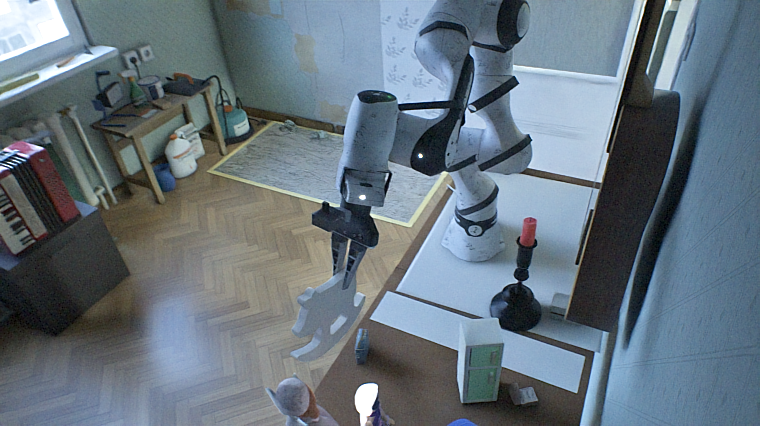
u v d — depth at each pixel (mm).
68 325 2419
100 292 2536
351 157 876
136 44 3100
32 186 2154
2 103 2384
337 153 3505
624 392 879
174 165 3305
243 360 2215
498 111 1235
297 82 3618
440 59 977
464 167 1309
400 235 2803
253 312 2426
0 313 2481
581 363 1194
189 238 2882
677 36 2309
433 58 989
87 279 2451
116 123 2904
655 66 2522
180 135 3403
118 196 3229
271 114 3903
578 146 2794
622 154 841
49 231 2263
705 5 1265
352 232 932
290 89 3686
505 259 1479
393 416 1118
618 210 894
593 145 2755
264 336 2311
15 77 2573
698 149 790
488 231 1436
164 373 2185
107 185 3103
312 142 3642
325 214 869
